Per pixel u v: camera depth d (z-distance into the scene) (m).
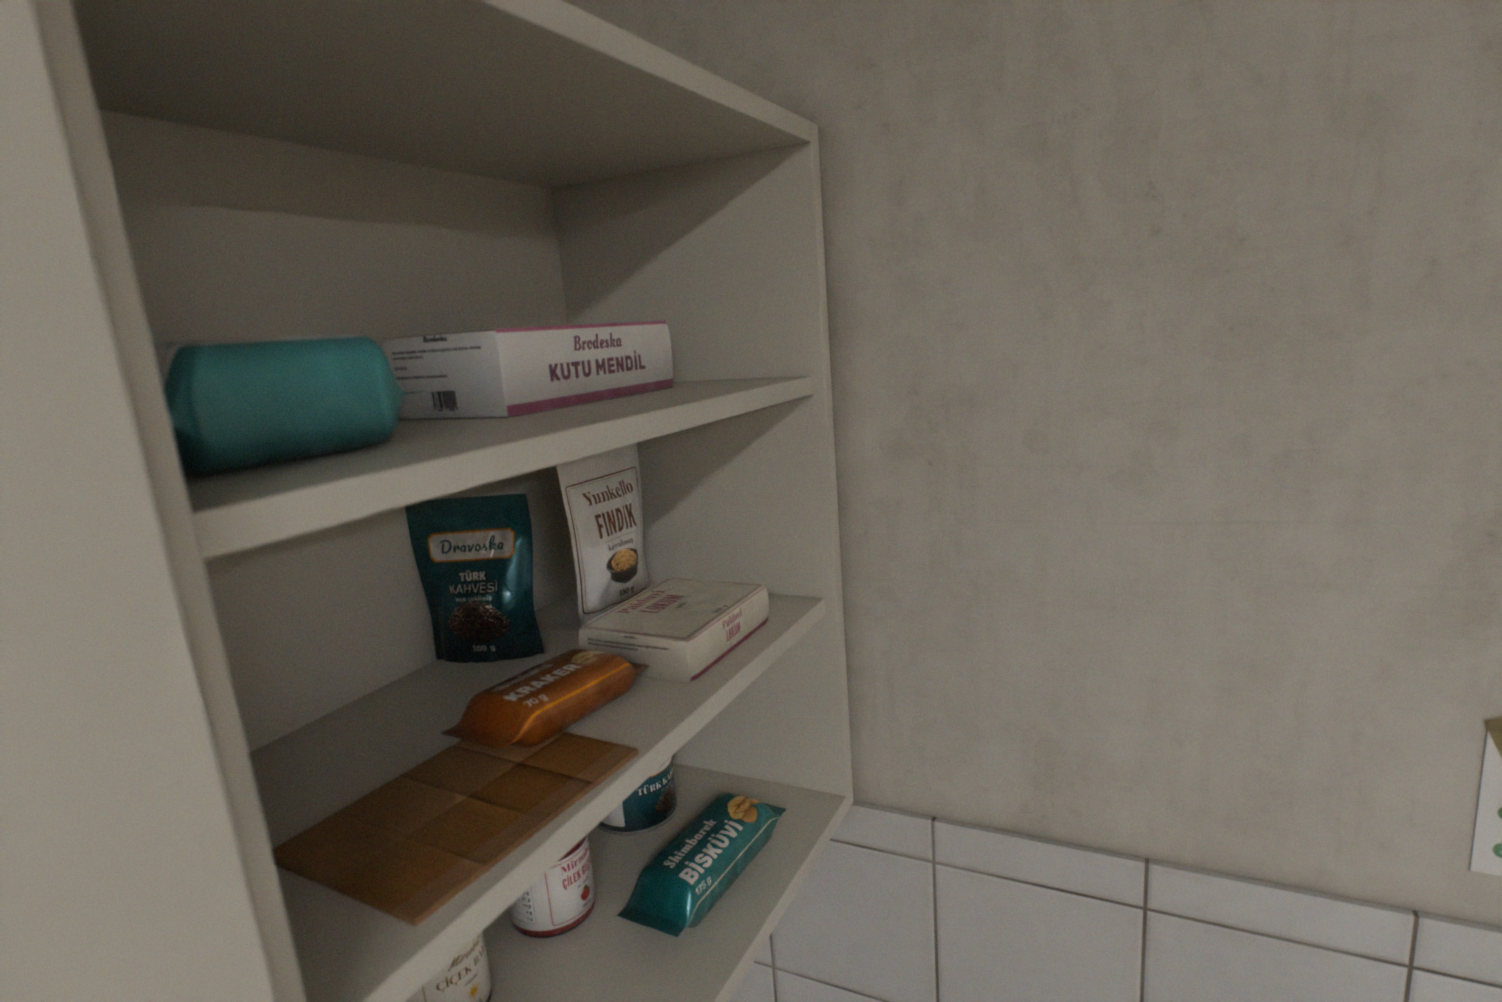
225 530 0.298
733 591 0.760
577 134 0.646
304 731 0.621
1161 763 0.750
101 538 0.235
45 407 0.222
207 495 0.325
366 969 0.376
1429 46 0.560
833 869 0.927
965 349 0.740
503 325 0.809
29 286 0.218
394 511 0.702
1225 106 0.616
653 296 0.842
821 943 0.960
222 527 0.297
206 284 0.559
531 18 0.413
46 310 0.222
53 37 0.238
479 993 0.619
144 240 0.524
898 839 0.881
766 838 0.795
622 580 0.822
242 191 0.578
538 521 0.864
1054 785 0.800
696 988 0.638
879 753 0.876
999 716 0.807
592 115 0.594
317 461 0.407
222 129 0.562
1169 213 0.648
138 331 0.260
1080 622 0.752
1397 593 0.641
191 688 0.258
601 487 0.801
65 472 0.227
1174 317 0.663
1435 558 0.625
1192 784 0.742
